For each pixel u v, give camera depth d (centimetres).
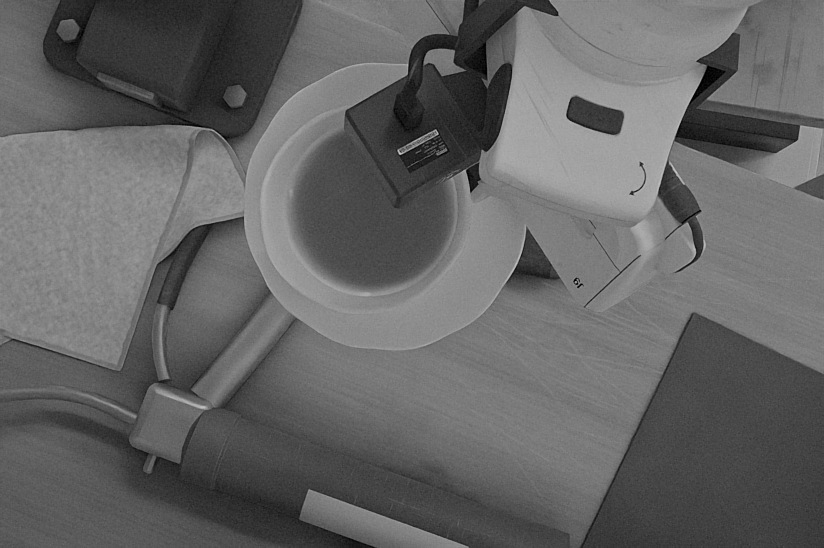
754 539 100.0
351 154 66.4
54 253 101.2
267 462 95.1
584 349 101.1
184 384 100.8
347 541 100.2
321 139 66.4
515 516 100.3
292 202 67.0
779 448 100.4
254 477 95.0
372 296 66.3
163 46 95.1
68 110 102.1
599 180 48.3
